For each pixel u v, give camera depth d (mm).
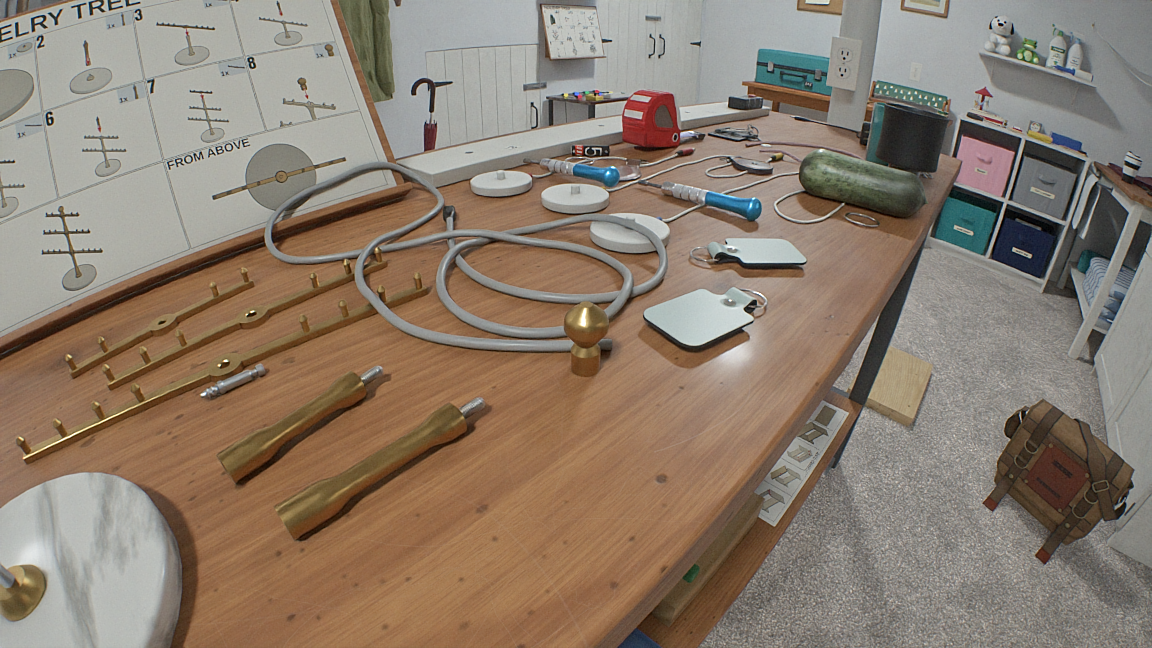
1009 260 2310
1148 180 1627
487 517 180
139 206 329
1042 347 1751
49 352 254
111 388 226
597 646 142
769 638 880
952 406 1460
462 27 2107
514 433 219
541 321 297
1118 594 772
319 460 199
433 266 358
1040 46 1925
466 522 178
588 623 145
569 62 2660
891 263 379
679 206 473
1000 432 1337
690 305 299
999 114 2272
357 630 138
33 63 259
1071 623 755
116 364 248
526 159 579
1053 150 2095
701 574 712
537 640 140
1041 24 1865
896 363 1616
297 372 250
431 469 199
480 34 2191
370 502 183
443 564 162
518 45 2375
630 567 163
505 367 259
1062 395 1469
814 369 258
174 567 137
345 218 448
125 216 321
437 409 211
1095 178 1716
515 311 306
